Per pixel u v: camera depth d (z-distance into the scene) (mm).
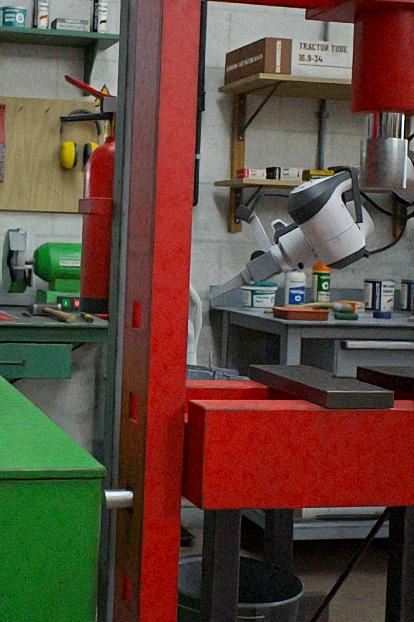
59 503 939
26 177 3525
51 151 3539
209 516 1640
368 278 3621
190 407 1182
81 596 946
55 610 941
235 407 1148
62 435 1086
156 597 1188
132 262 1255
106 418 1604
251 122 3697
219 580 1624
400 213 3782
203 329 3683
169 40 1173
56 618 942
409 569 1687
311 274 3757
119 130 1582
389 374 1328
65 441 1055
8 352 2931
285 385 1267
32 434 1086
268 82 3366
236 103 3654
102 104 1695
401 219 3783
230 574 1627
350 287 3788
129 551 1229
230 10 3671
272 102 3711
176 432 1187
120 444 1280
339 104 3761
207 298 3683
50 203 3544
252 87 3490
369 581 3199
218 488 1145
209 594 1630
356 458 1176
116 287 1571
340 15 1296
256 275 1975
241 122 3654
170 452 1187
